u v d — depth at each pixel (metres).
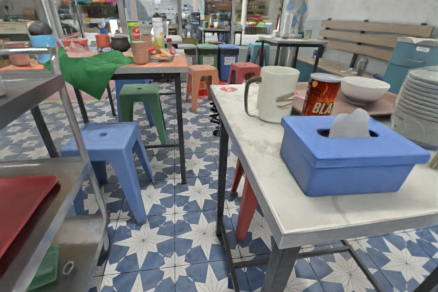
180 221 1.150
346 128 0.306
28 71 0.908
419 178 0.331
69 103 0.684
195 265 0.947
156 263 0.950
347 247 0.871
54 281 0.731
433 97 0.360
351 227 0.253
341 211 0.271
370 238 1.079
